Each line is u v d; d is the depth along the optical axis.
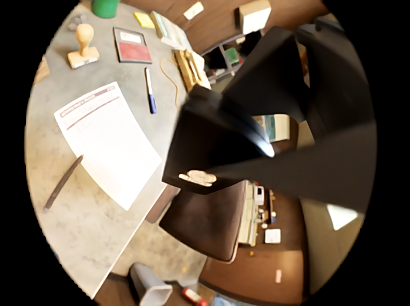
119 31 0.098
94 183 0.083
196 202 0.455
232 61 0.850
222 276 0.825
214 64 1.389
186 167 0.067
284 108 0.056
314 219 0.690
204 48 0.776
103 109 0.108
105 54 0.090
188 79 0.330
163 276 0.509
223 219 0.325
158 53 0.233
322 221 0.470
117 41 0.099
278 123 1.853
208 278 0.851
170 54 0.287
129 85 0.156
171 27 0.269
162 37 0.228
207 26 0.426
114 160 0.123
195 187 0.102
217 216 0.351
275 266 0.580
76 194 0.051
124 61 0.131
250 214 1.736
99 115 0.102
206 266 1.088
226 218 0.324
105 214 0.084
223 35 0.596
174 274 0.625
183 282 0.646
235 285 0.603
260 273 0.615
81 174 0.066
